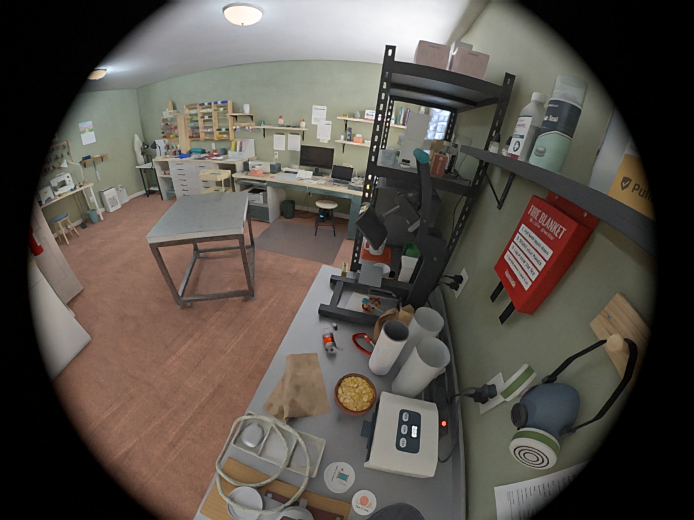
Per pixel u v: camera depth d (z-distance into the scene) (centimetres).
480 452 38.4
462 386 58.3
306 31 147.9
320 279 99.0
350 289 95.7
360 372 64.1
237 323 171.5
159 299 176.2
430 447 40.1
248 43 172.6
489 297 57.9
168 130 314.2
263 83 268.7
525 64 44.2
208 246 258.2
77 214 261.0
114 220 290.6
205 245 259.3
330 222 352.5
